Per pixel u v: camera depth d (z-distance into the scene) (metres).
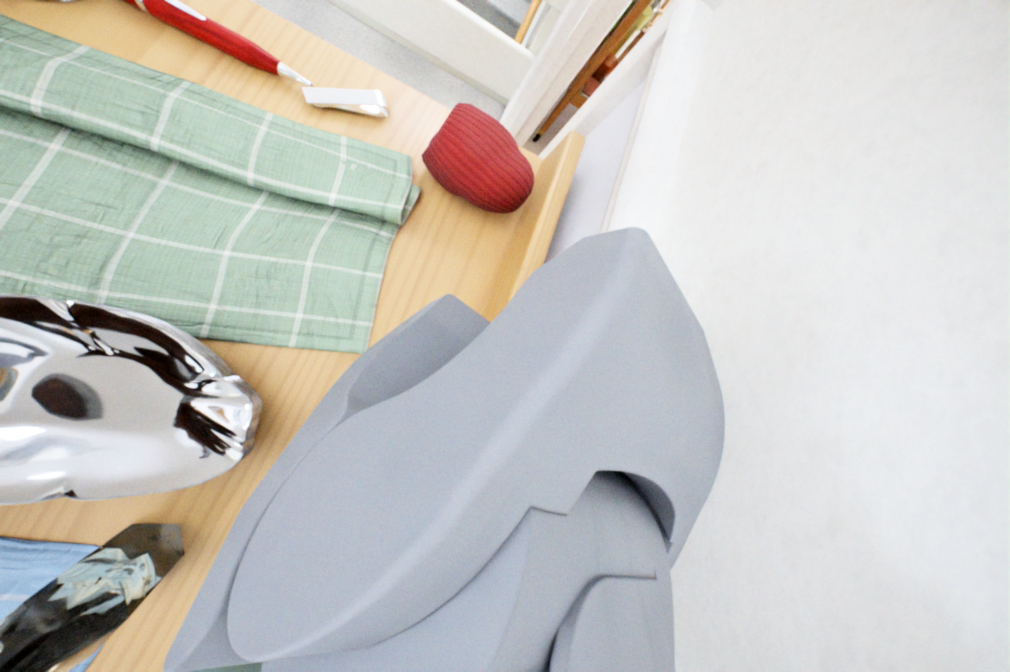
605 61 1.016
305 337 0.204
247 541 0.053
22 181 0.159
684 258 0.138
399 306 0.231
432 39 1.014
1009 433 0.056
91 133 0.171
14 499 0.124
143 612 0.166
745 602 0.077
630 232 0.069
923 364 0.067
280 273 0.202
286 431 0.197
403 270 0.235
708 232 0.132
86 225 0.167
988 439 0.057
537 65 0.912
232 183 0.195
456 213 0.255
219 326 0.186
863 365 0.075
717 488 0.092
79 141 0.169
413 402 0.053
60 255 0.162
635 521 0.060
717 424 0.077
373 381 0.088
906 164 0.083
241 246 0.194
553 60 0.881
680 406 0.060
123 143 0.176
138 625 0.165
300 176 0.195
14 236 0.157
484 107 1.192
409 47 1.081
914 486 0.062
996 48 0.077
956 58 0.083
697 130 0.165
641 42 0.240
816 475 0.075
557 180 0.237
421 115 0.250
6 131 0.158
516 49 0.993
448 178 0.219
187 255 0.183
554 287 0.058
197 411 0.164
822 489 0.073
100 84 0.162
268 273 0.199
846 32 0.113
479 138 0.198
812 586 0.068
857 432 0.072
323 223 0.214
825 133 0.105
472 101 1.173
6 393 0.140
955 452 0.060
